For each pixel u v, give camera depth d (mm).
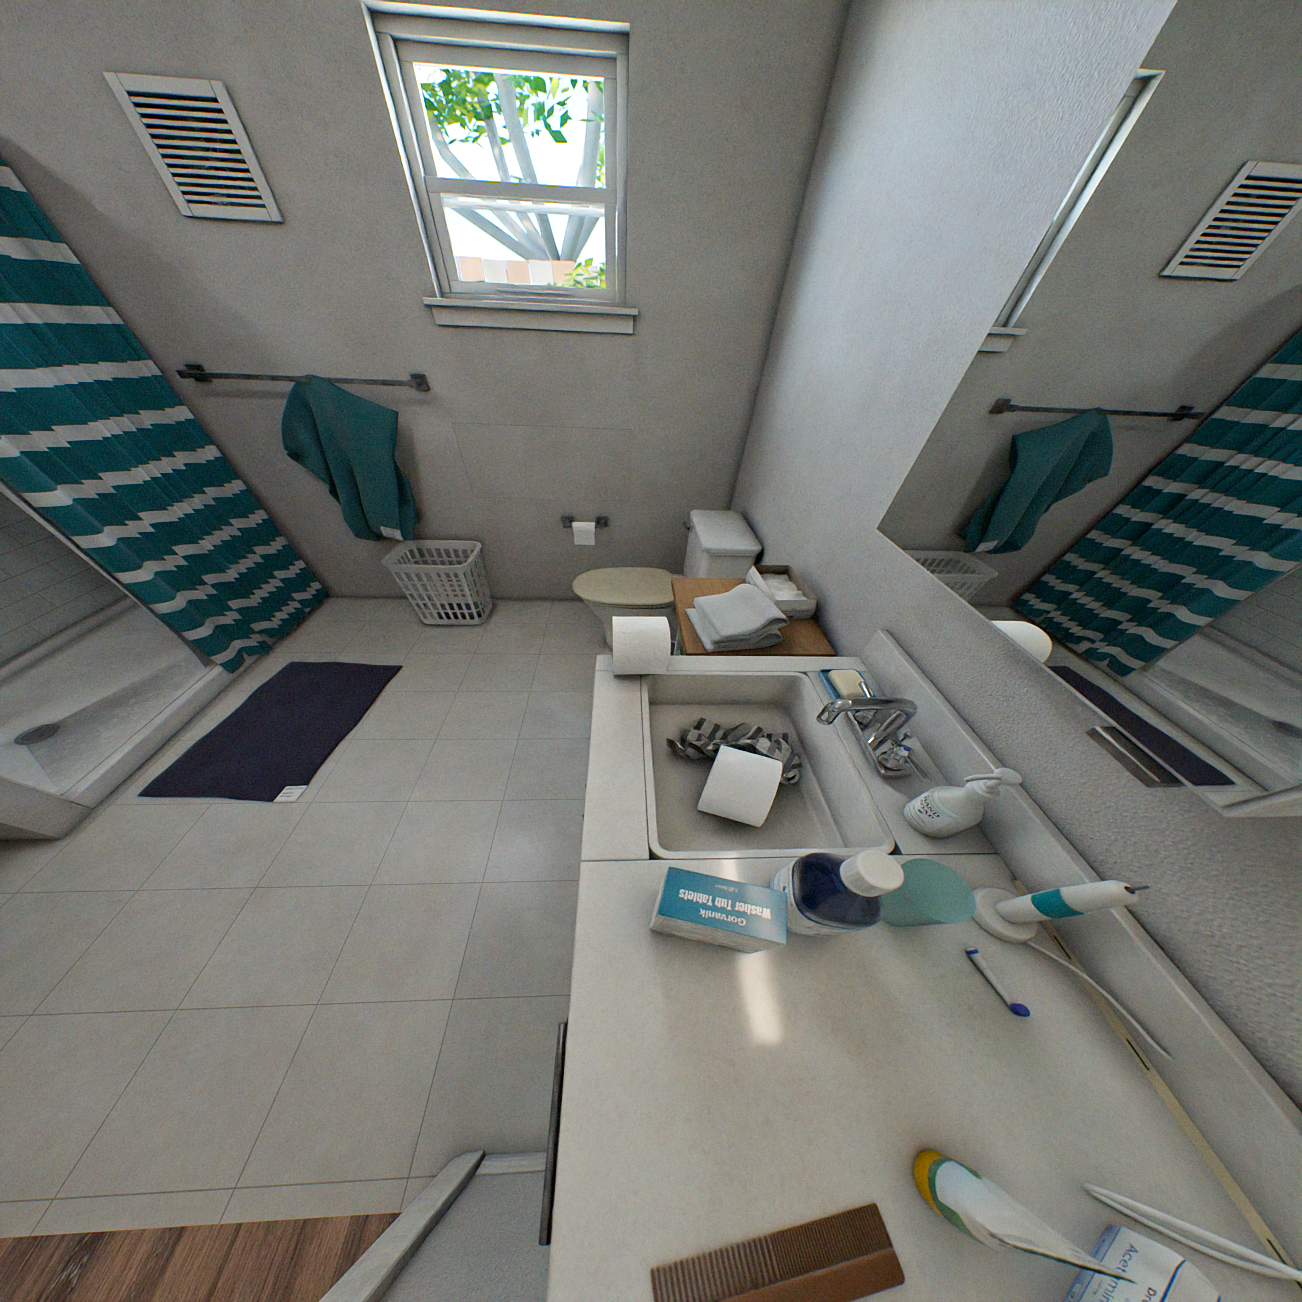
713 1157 346
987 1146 357
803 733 830
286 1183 793
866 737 693
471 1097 889
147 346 1469
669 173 1189
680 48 1031
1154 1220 330
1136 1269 293
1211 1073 357
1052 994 442
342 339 1469
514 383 1591
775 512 1433
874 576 872
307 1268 723
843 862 380
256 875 1219
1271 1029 338
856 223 952
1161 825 408
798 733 853
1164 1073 388
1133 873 430
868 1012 424
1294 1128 314
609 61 1086
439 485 1902
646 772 642
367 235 1269
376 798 1426
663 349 1519
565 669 1992
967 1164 349
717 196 1227
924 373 733
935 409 707
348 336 1462
